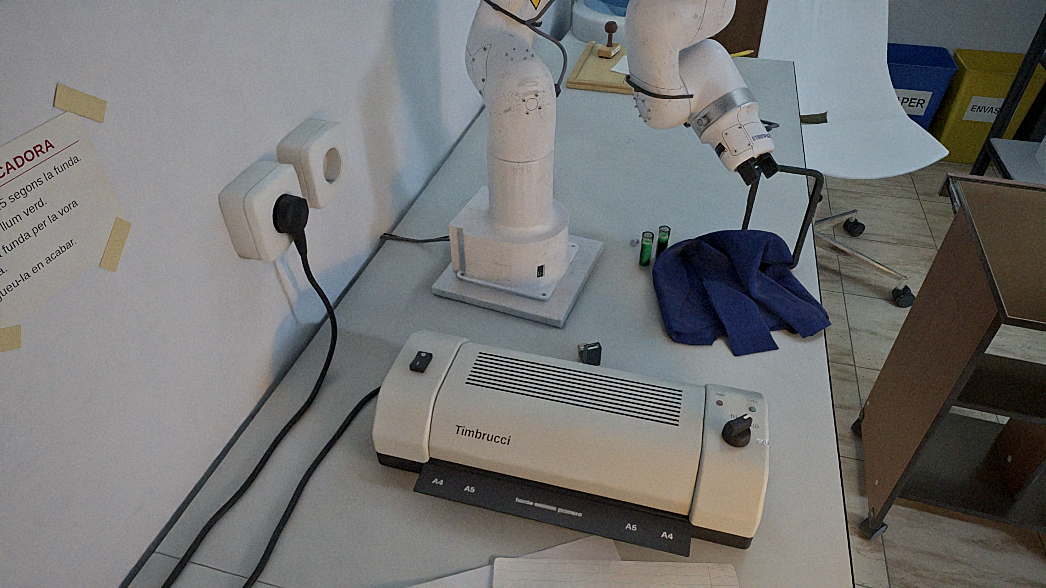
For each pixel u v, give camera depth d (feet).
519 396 2.037
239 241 2.114
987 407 4.503
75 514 1.701
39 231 1.474
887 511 4.856
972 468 5.132
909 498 4.964
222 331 2.155
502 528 2.012
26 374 1.503
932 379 4.383
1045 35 7.947
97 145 1.586
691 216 3.335
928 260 7.962
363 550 1.958
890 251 8.106
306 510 2.062
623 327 2.703
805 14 6.856
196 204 1.944
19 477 1.529
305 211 2.172
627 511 1.944
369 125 2.904
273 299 2.407
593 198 3.471
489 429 1.995
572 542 1.973
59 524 1.658
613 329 2.694
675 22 2.331
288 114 2.312
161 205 1.813
